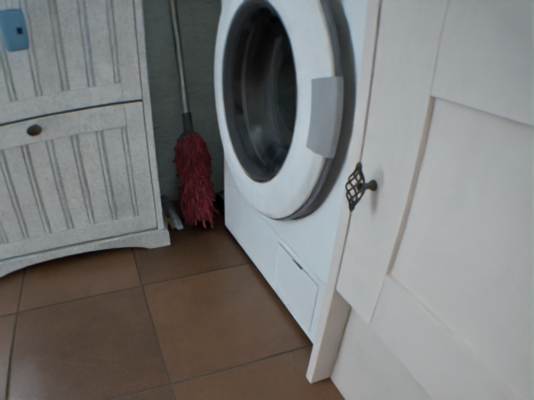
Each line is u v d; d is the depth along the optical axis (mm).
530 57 192
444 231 318
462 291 310
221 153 1309
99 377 699
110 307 869
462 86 245
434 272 342
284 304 862
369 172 394
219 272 973
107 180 926
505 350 269
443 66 256
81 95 773
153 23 968
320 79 433
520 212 234
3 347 763
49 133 801
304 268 704
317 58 425
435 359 352
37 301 894
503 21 200
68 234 976
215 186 1384
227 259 1021
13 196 863
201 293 904
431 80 273
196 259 1025
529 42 190
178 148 1054
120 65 760
